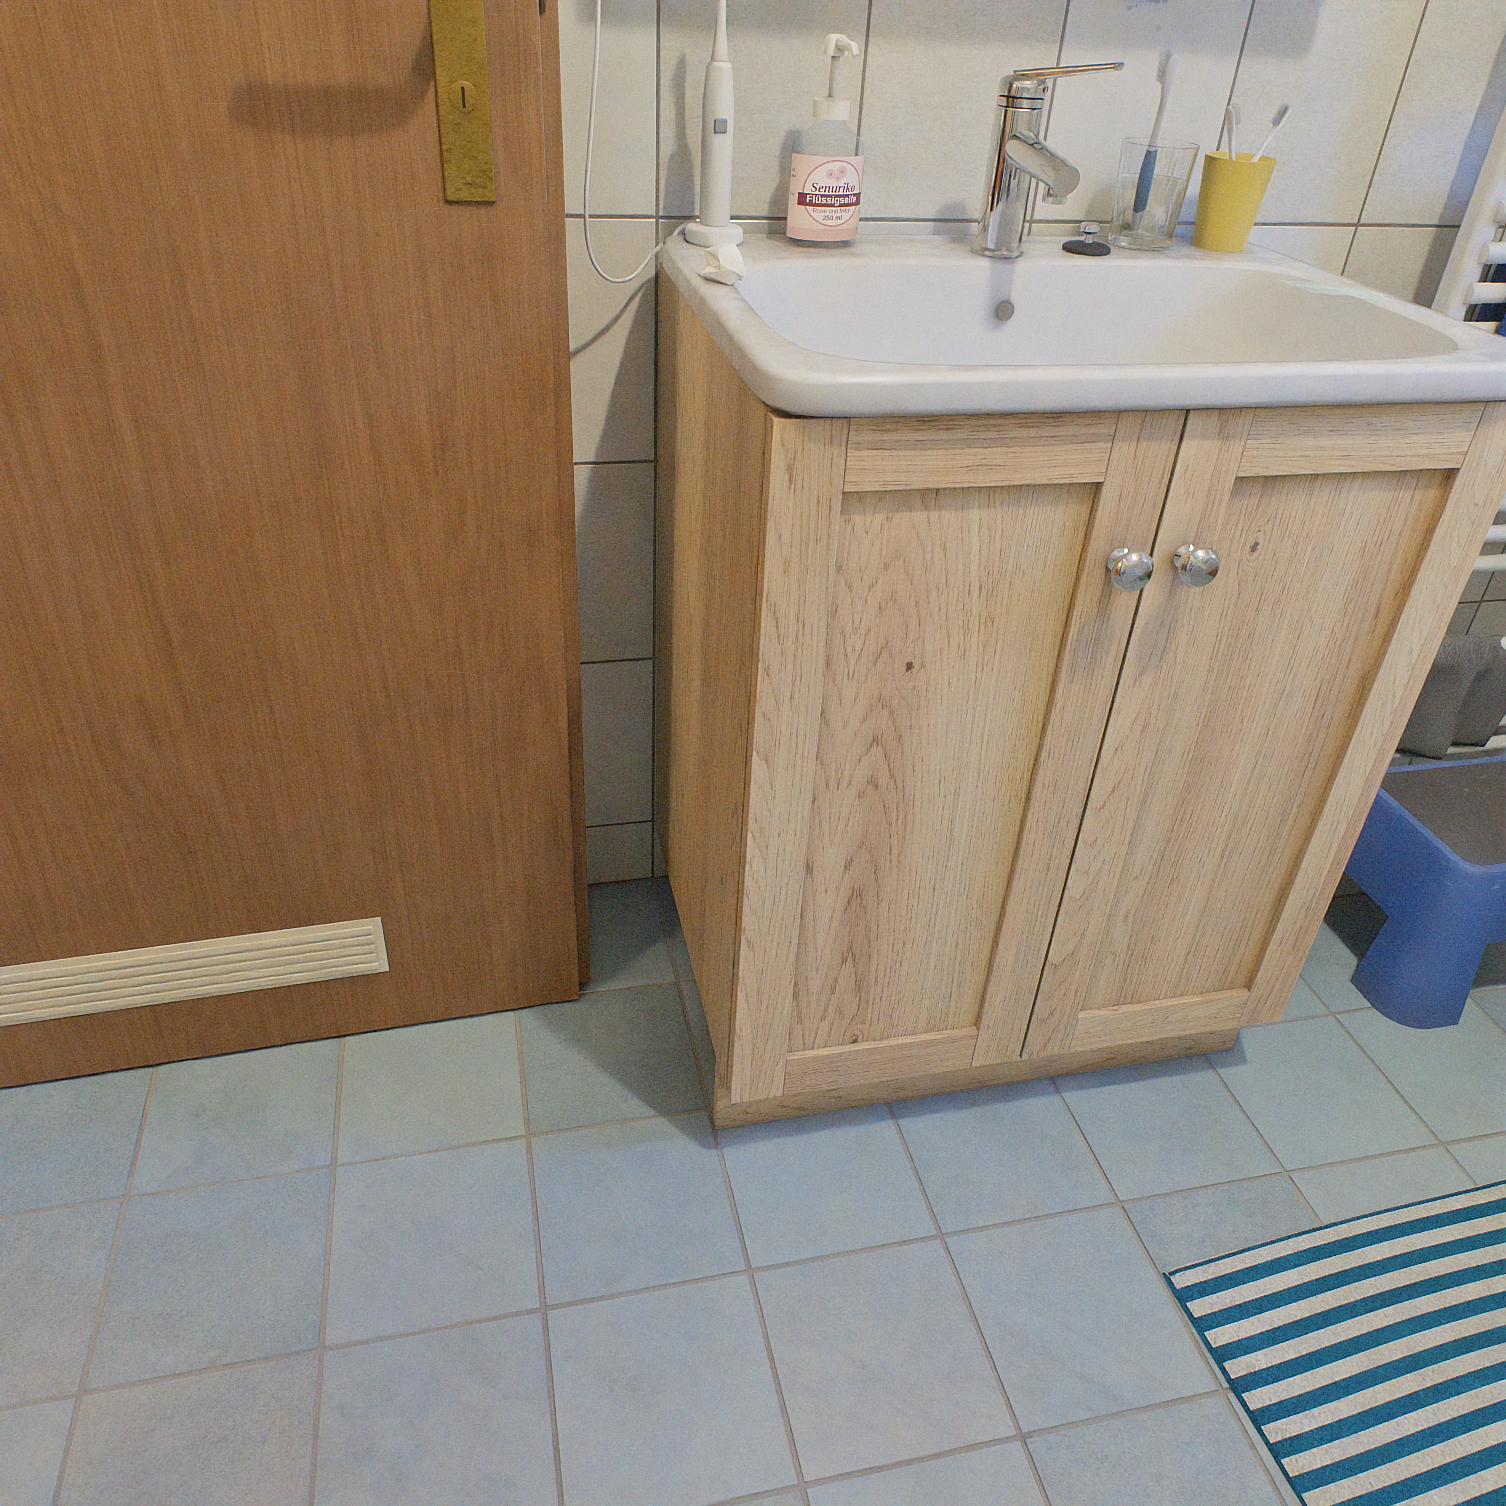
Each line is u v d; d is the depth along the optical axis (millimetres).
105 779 1120
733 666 1000
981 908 1138
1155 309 1191
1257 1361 1109
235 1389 1045
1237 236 1217
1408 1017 1479
